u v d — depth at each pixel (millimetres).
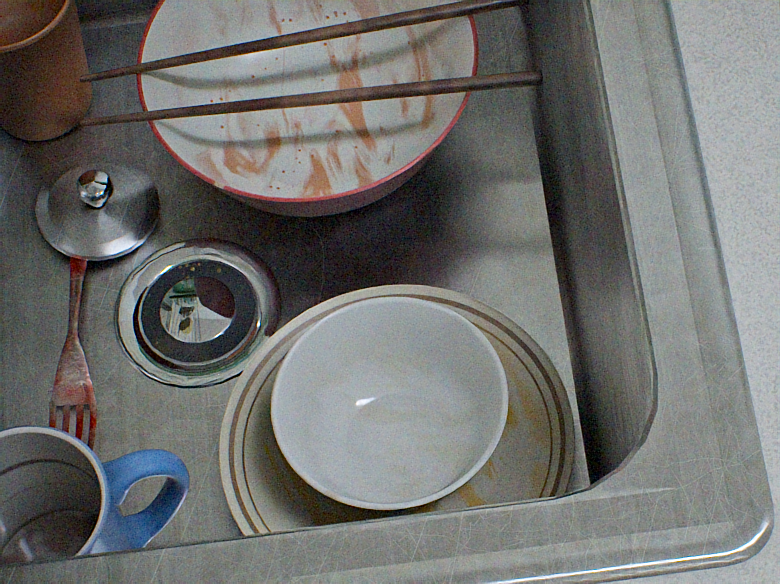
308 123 1114
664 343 849
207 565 807
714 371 841
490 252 1094
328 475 998
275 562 807
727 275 866
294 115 1116
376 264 1092
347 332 1012
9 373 1066
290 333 1052
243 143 1108
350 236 1101
